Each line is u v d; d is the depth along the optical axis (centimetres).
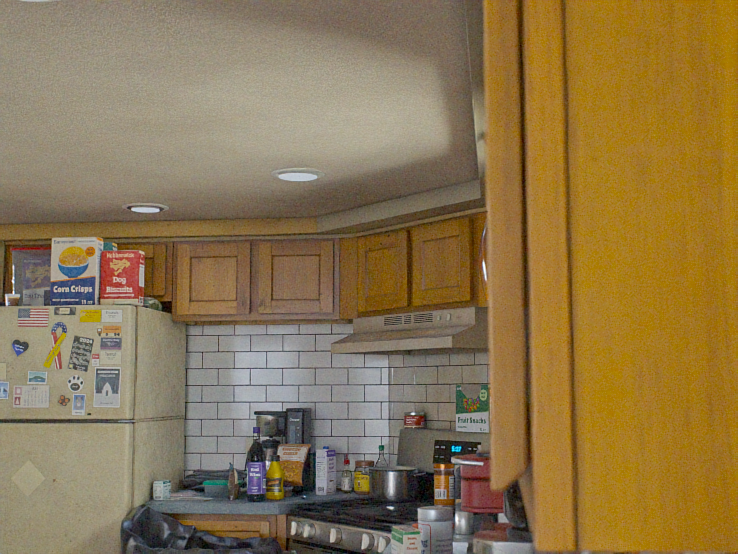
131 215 442.7
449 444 422.0
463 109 277.5
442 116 284.5
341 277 450.2
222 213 438.4
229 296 454.0
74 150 323.2
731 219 50.2
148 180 369.5
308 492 452.3
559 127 51.3
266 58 234.5
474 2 182.5
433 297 403.8
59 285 422.7
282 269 452.6
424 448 433.8
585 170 51.3
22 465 404.2
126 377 403.2
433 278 405.7
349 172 357.0
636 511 49.2
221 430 479.4
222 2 200.7
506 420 52.7
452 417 437.3
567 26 52.3
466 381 432.0
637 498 49.3
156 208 424.6
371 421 471.6
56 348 407.8
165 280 458.4
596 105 51.6
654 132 51.1
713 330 49.7
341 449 471.8
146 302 437.9
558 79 51.6
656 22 51.7
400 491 417.9
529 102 51.7
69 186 379.8
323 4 201.9
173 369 458.1
